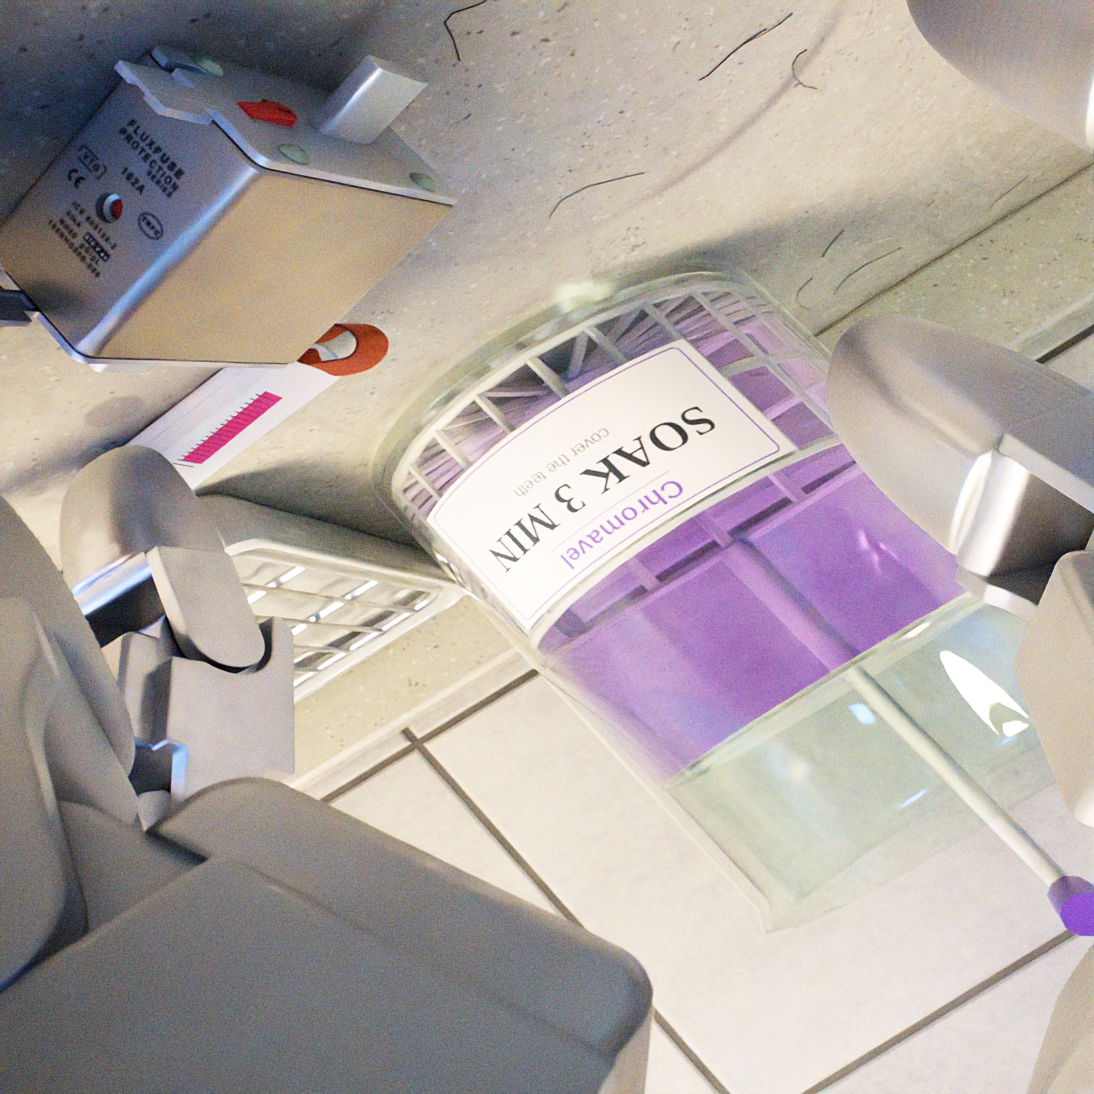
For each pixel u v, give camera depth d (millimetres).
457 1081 51
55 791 76
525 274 329
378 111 212
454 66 240
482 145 267
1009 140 435
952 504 141
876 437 149
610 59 265
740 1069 479
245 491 353
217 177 191
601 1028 56
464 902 60
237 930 56
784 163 355
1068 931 475
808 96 327
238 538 330
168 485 234
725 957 487
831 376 157
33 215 207
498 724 512
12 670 65
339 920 56
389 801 511
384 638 490
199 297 209
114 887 60
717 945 488
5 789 60
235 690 212
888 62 335
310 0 205
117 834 62
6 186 205
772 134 335
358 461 377
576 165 295
